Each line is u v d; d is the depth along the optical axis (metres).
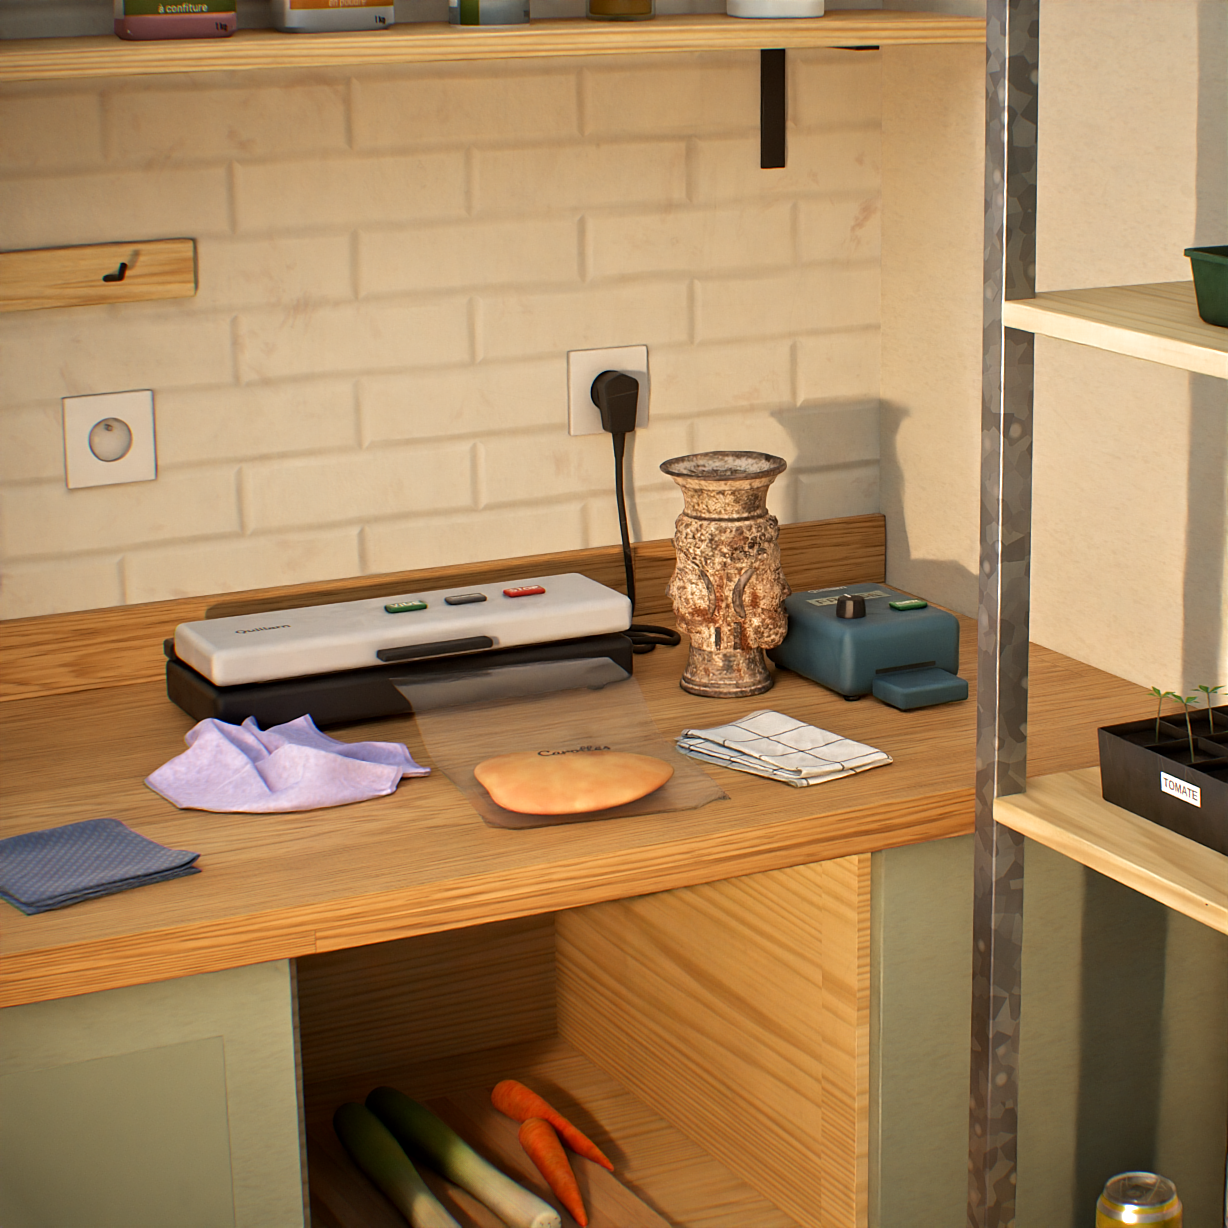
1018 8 2.042
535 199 2.682
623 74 2.701
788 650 2.587
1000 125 2.062
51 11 2.421
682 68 2.730
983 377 2.118
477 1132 2.584
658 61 2.716
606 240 2.726
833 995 2.356
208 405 2.562
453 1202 2.445
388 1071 2.759
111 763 2.335
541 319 2.709
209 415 2.565
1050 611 2.691
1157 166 2.473
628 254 2.741
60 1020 1.968
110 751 2.367
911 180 2.815
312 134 2.561
